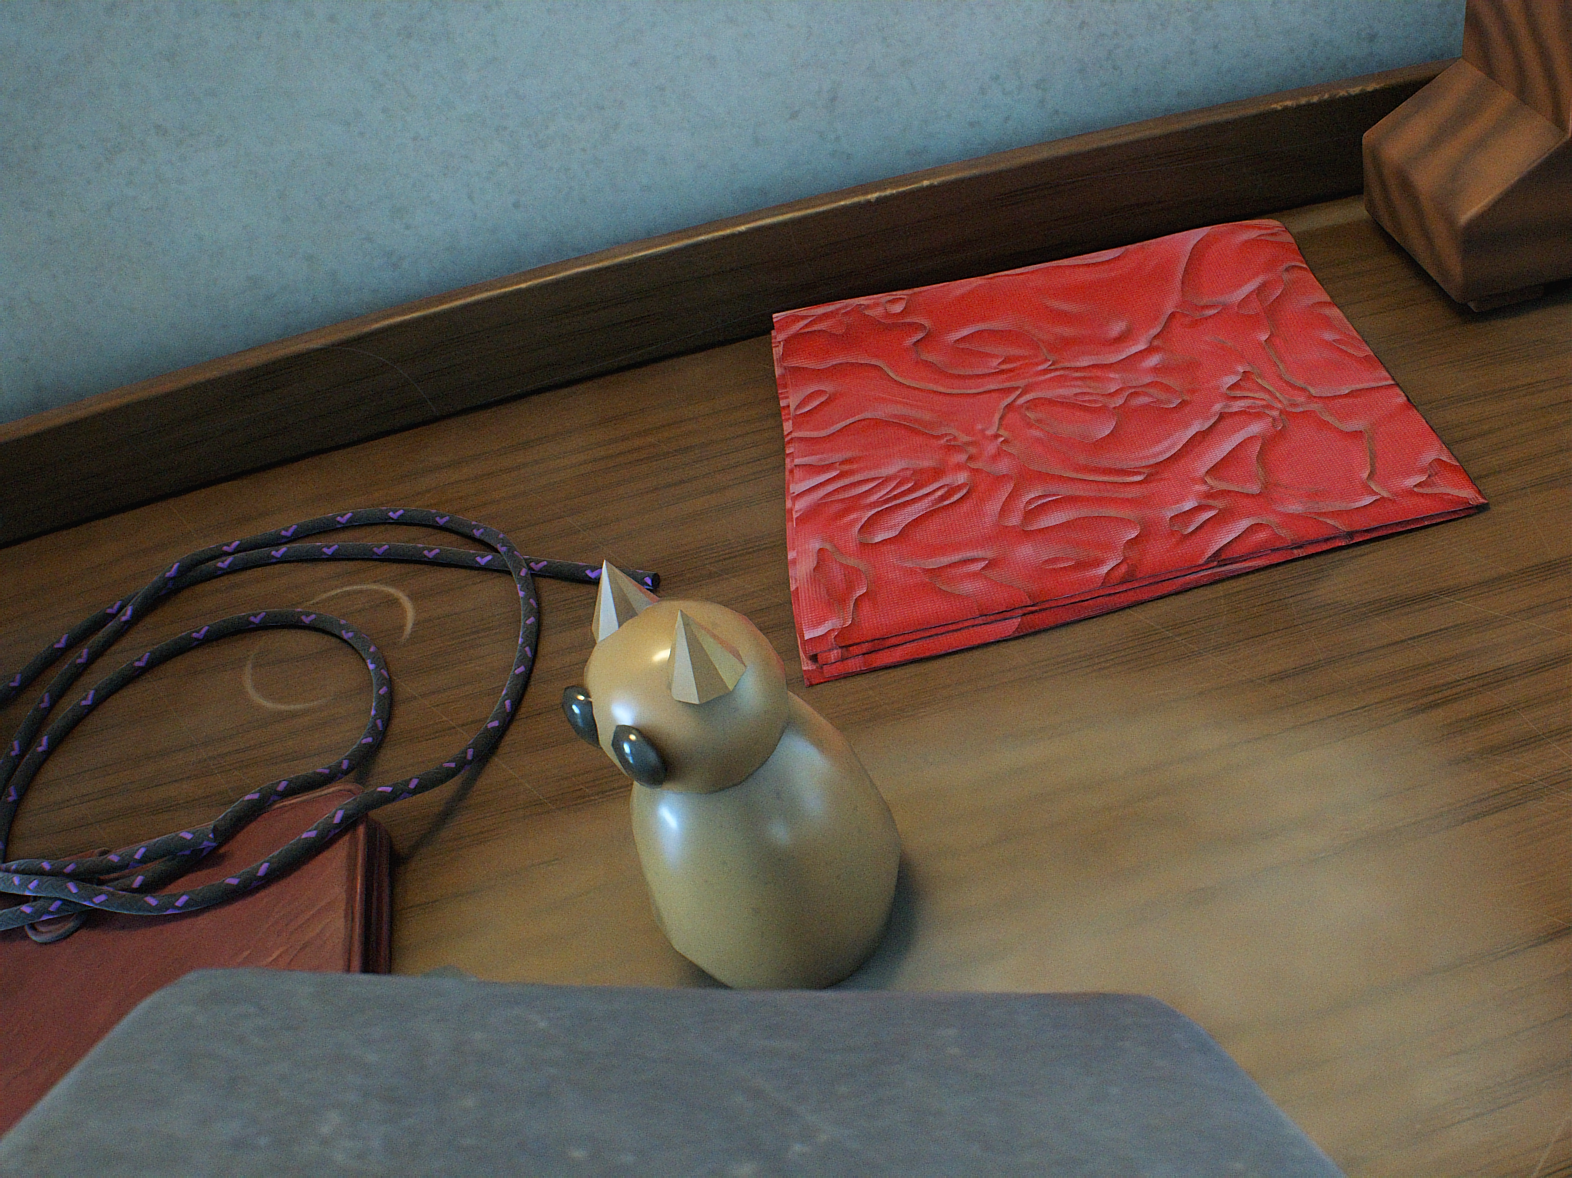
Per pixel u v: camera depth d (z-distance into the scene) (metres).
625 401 0.586
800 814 0.327
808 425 0.544
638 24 0.559
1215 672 0.427
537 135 0.573
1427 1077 0.319
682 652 0.296
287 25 0.519
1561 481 0.476
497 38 0.546
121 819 0.428
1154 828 0.385
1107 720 0.418
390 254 0.583
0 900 0.374
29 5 0.482
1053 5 0.601
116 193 0.533
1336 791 0.387
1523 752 0.389
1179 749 0.406
